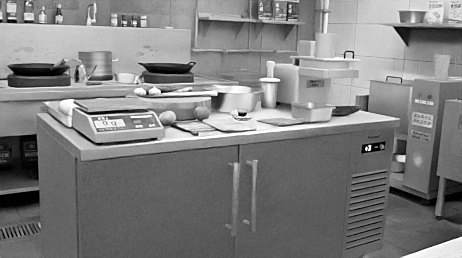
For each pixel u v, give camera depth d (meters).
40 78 3.013
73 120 1.716
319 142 2.040
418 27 3.985
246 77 4.098
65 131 1.715
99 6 3.884
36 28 3.554
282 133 1.895
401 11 3.858
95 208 1.556
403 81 3.805
